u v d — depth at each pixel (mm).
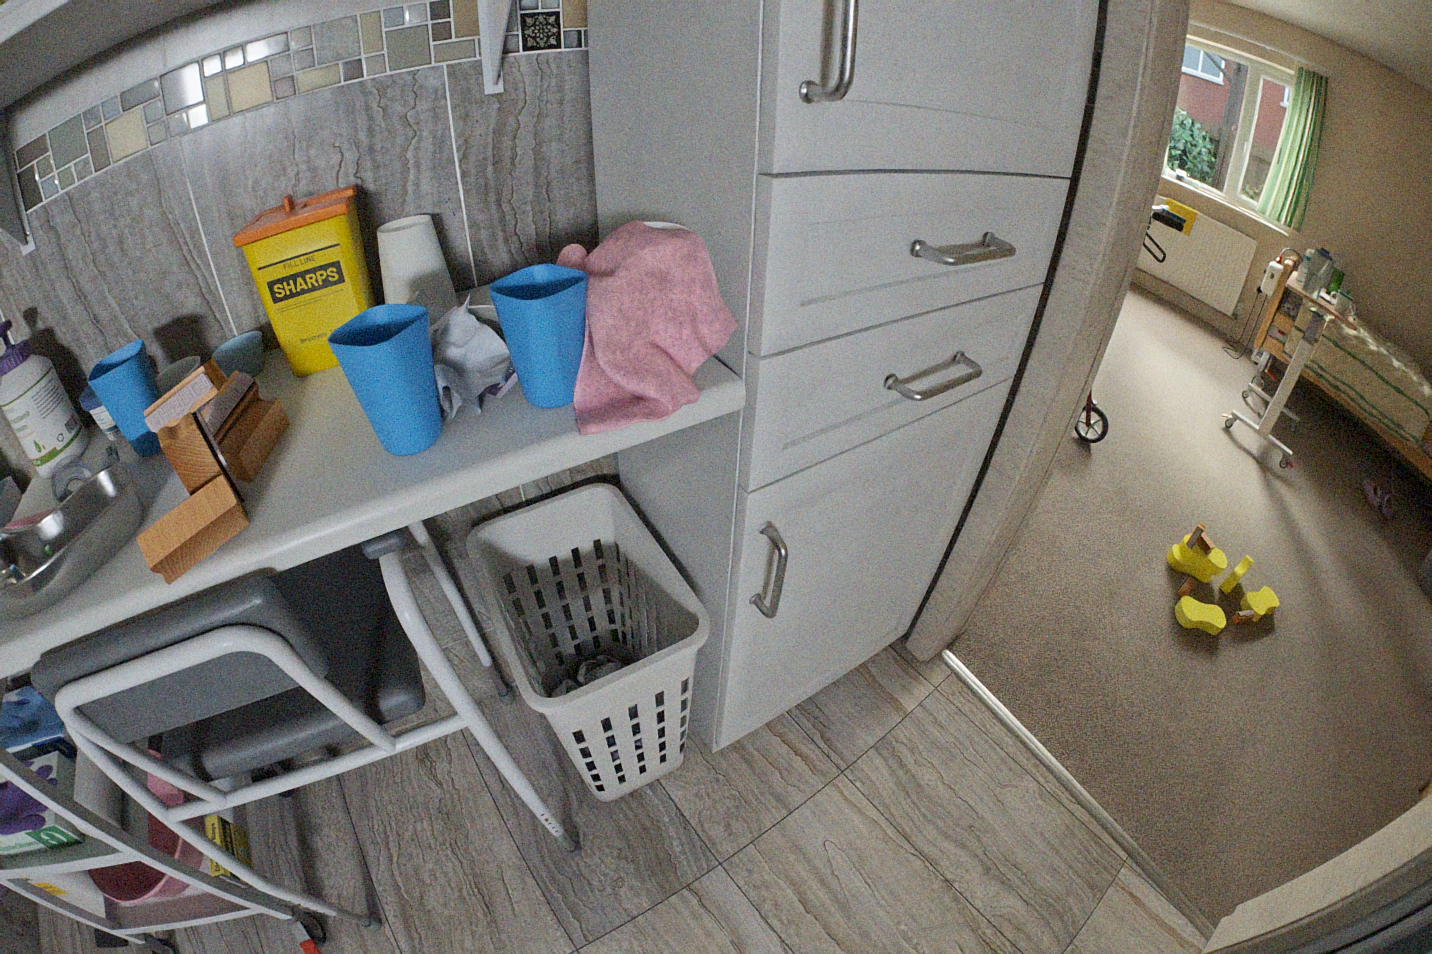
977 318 602
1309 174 1838
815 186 385
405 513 361
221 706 313
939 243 504
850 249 448
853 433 590
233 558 304
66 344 372
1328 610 1074
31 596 219
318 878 732
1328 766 693
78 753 381
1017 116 459
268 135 418
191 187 395
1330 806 607
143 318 426
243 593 293
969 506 937
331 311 465
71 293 353
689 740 1038
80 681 222
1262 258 2436
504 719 1059
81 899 390
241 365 472
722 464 577
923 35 354
